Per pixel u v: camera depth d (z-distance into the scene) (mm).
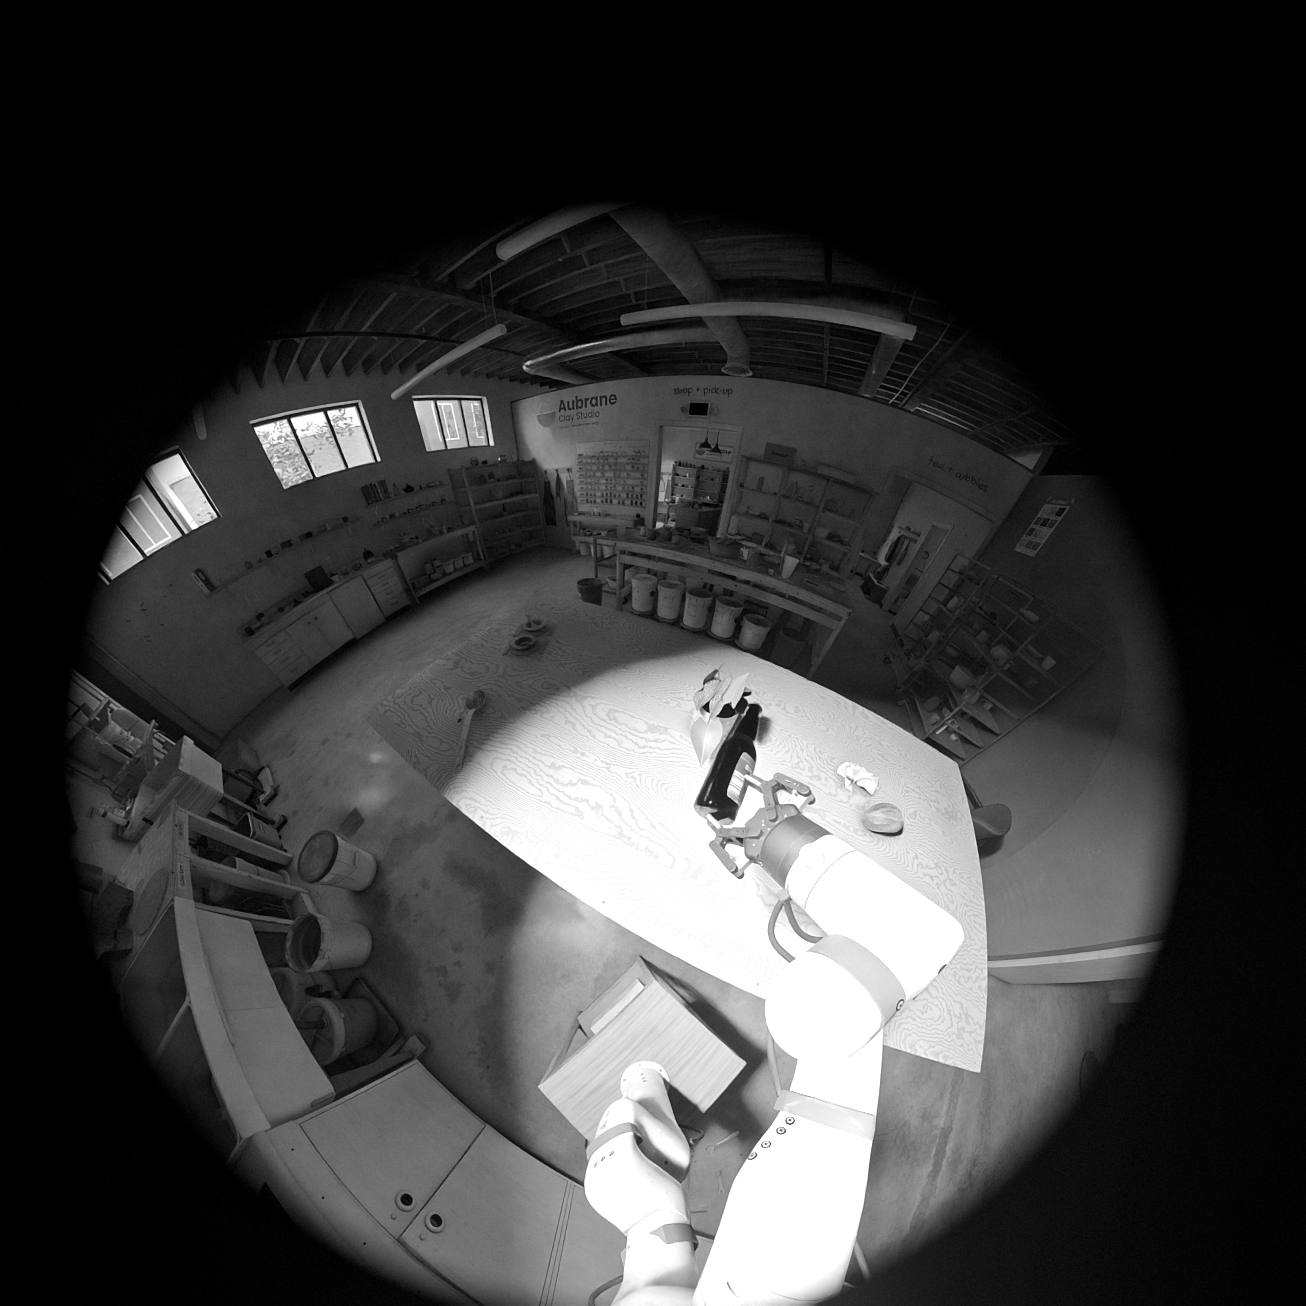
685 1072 484
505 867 1434
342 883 1100
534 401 2719
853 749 836
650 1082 420
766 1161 89
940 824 668
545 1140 689
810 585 1917
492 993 1064
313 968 735
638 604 2930
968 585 1958
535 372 1852
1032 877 820
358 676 2455
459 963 1125
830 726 894
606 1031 542
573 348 1455
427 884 1335
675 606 2787
